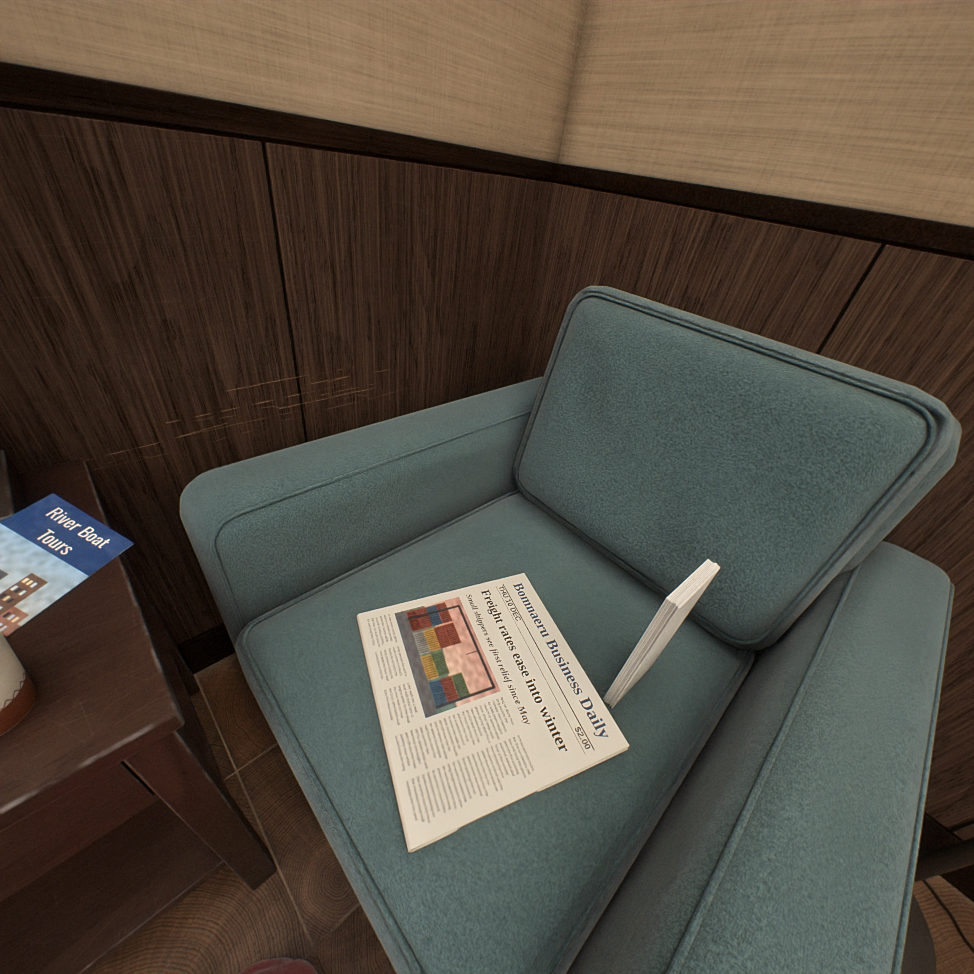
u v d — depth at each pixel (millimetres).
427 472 737
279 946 647
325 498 621
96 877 561
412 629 607
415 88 649
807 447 522
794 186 648
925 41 515
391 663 563
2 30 391
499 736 509
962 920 777
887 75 546
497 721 522
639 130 772
